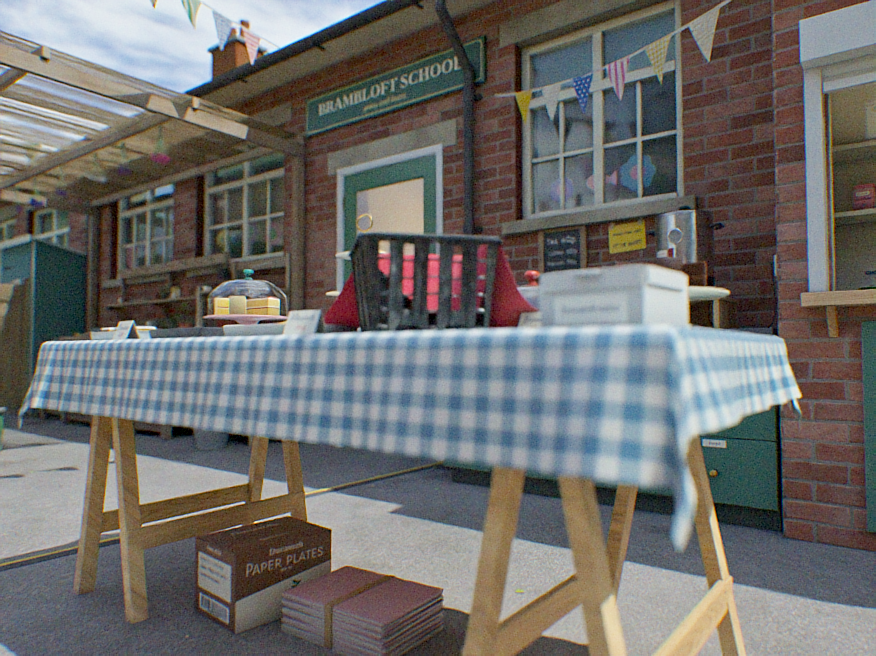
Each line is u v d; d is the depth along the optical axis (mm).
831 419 2299
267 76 5094
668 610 1720
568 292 963
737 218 3089
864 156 2720
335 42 4536
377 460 4107
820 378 2325
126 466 1716
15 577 1979
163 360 1418
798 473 2357
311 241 4980
